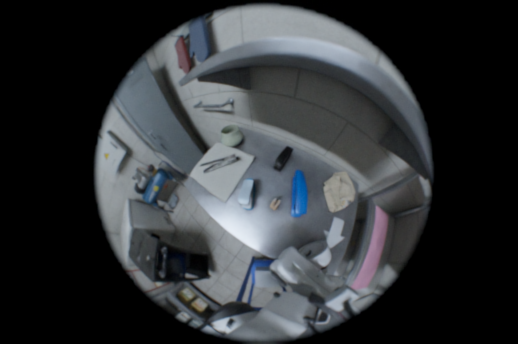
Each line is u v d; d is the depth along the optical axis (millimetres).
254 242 255
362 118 151
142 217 382
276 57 52
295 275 96
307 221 283
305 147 425
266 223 287
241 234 268
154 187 642
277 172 379
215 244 863
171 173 974
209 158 421
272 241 256
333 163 386
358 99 118
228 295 444
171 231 755
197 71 71
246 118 468
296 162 401
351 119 184
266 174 376
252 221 291
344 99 152
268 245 250
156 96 239
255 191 343
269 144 455
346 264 317
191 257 626
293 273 100
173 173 1067
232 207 314
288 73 179
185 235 862
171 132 601
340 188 317
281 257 140
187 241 821
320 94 190
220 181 361
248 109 404
